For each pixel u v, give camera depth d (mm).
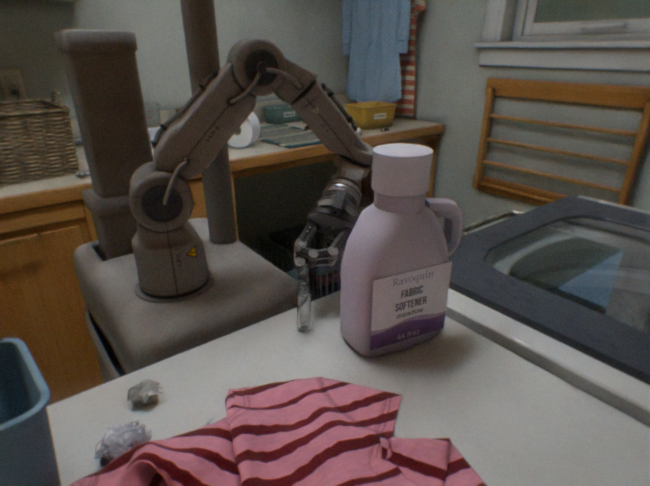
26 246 1308
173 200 636
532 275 975
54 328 1432
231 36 2096
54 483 380
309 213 676
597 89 1637
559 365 566
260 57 607
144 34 1881
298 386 526
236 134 1766
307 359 575
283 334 625
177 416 491
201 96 634
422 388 526
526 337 613
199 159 640
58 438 467
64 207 1331
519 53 1827
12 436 334
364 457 426
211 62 742
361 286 532
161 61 1953
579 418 483
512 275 876
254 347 599
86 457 445
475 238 896
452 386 529
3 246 1241
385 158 494
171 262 662
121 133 774
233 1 2050
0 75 1646
